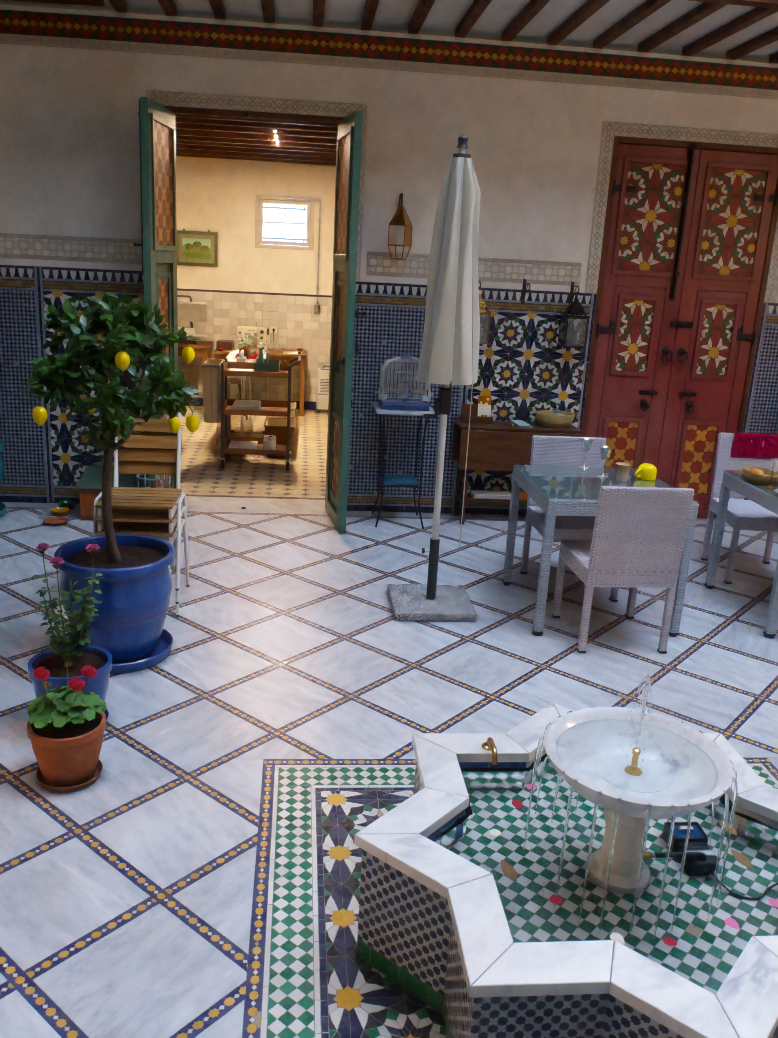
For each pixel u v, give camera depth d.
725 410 6.878
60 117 5.899
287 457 7.911
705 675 4.324
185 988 2.323
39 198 6.031
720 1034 1.777
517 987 1.883
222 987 2.333
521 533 6.489
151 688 3.913
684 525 4.333
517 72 6.053
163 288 5.986
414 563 5.722
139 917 2.564
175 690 3.907
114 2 5.518
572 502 4.491
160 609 4.093
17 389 6.378
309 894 2.695
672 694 4.110
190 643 4.384
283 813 3.083
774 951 2.006
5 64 5.780
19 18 5.709
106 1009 2.244
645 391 6.774
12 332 6.263
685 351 6.676
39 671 3.104
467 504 6.912
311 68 5.942
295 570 5.482
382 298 6.411
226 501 6.922
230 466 8.064
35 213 6.056
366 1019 2.257
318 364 11.156
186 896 2.659
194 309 10.508
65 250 6.137
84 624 3.512
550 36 5.931
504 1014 1.921
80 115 5.905
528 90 6.094
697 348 6.706
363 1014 2.272
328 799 3.177
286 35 5.869
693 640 4.734
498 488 6.896
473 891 2.156
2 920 2.522
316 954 2.462
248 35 5.850
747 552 6.316
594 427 6.828
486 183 6.247
